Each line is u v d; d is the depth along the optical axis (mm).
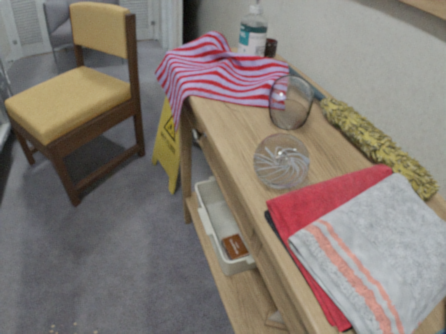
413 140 461
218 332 898
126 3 2837
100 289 975
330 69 649
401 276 236
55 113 1074
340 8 562
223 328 911
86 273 1017
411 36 413
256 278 880
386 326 211
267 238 324
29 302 874
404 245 265
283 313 371
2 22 2351
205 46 690
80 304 913
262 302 815
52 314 859
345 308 228
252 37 663
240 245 928
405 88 456
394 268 243
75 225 1188
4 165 1425
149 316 920
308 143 477
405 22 416
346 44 577
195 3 1602
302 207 318
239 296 827
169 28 2866
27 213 1197
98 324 867
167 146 1363
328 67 654
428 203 382
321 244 271
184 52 748
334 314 238
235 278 876
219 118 514
